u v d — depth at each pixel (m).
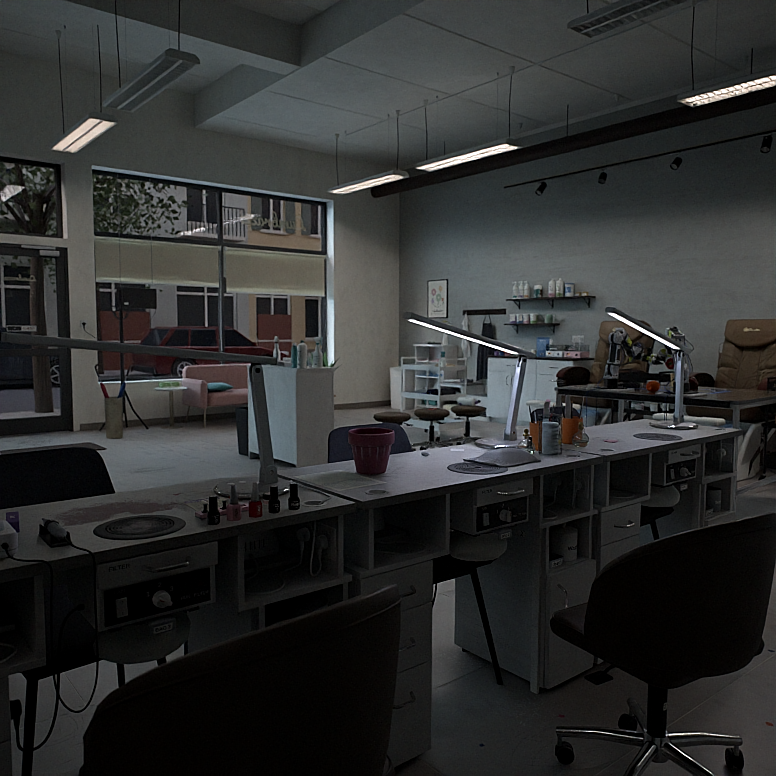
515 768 1.948
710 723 2.175
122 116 8.542
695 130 7.489
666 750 1.827
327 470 2.154
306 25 6.950
